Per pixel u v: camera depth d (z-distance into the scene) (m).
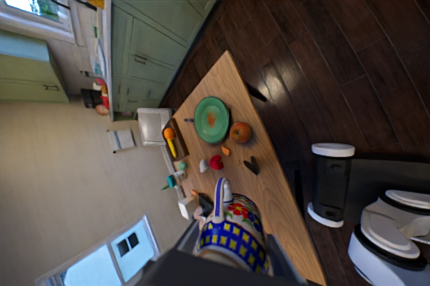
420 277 0.202
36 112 1.372
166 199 2.252
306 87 0.721
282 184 0.299
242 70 0.991
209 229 0.114
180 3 0.838
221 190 0.141
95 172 1.632
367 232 0.298
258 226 0.120
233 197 0.163
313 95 0.705
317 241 0.861
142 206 1.919
